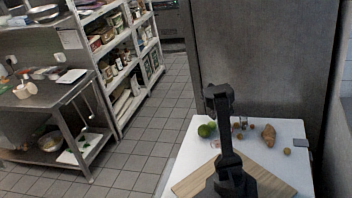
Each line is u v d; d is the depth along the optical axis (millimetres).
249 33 1264
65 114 2820
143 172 2358
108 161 2553
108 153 2652
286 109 1438
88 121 2777
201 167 1161
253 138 1285
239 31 1272
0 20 2111
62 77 2228
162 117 3026
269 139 1215
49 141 2589
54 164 2363
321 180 1569
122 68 2909
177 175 1167
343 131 1121
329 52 1209
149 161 2462
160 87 3635
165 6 4531
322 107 1371
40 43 2359
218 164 942
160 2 4516
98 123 2749
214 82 1472
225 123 863
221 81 1456
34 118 2559
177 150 2525
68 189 2333
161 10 4691
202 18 1288
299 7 1140
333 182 1280
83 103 2642
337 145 1216
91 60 2308
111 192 2226
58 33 2236
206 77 1469
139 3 3357
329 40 1180
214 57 1387
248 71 1376
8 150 2656
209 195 971
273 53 1285
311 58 1247
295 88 1355
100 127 2776
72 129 2786
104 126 2748
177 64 4182
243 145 1256
